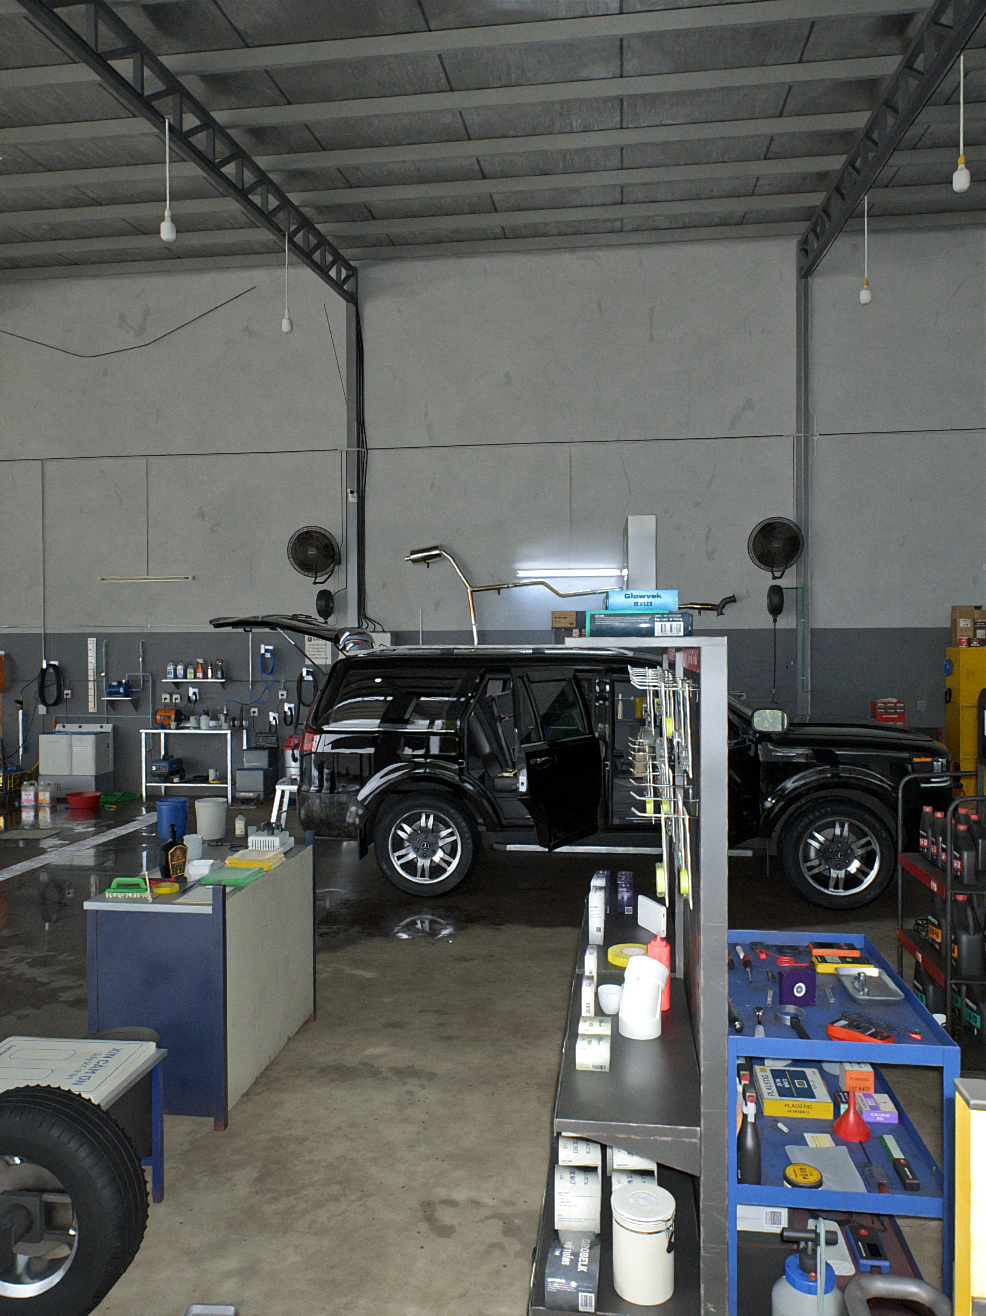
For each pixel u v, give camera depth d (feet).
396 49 21.497
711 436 35.675
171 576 38.453
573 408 36.334
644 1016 7.242
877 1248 8.795
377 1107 12.466
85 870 25.725
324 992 16.606
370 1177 10.827
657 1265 6.072
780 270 35.268
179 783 36.912
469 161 28.472
